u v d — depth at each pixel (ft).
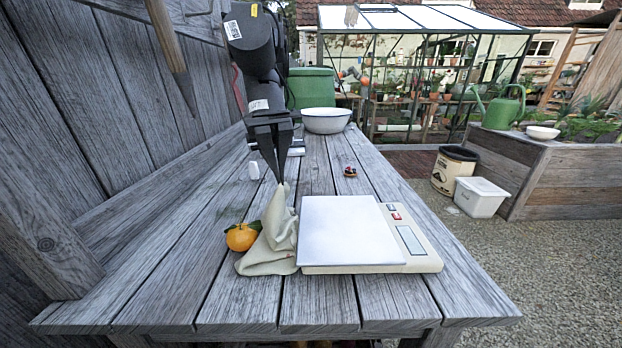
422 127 12.241
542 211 5.573
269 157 0.984
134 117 1.646
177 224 1.437
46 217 0.821
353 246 1.055
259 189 1.883
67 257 0.891
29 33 1.004
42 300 1.045
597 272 4.193
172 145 2.065
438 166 7.121
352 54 26.938
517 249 4.792
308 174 2.168
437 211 6.206
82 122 1.247
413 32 8.685
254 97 0.942
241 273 1.037
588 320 3.356
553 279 4.058
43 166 1.061
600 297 3.705
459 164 6.345
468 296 0.951
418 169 9.003
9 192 0.718
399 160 9.992
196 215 1.536
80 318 0.868
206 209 1.603
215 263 1.134
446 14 11.132
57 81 1.121
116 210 1.196
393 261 0.968
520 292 3.835
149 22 1.288
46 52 1.072
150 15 1.146
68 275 0.893
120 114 1.501
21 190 0.749
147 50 1.756
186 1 1.660
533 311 3.511
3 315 0.905
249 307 0.914
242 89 4.148
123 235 1.238
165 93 1.974
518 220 5.710
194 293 0.975
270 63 0.863
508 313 0.878
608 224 5.535
